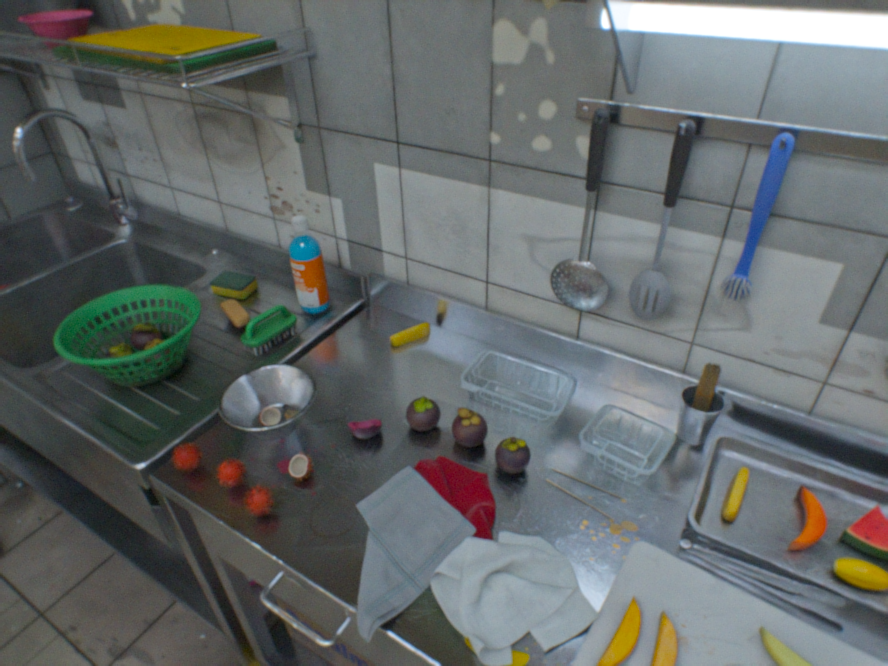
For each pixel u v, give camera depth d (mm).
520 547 792
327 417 1064
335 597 786
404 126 1075
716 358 978
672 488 918
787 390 940
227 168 1424
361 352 1217
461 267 1180
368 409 1078
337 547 847
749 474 933
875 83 681
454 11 910
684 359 1013
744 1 637
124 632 1617
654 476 937
